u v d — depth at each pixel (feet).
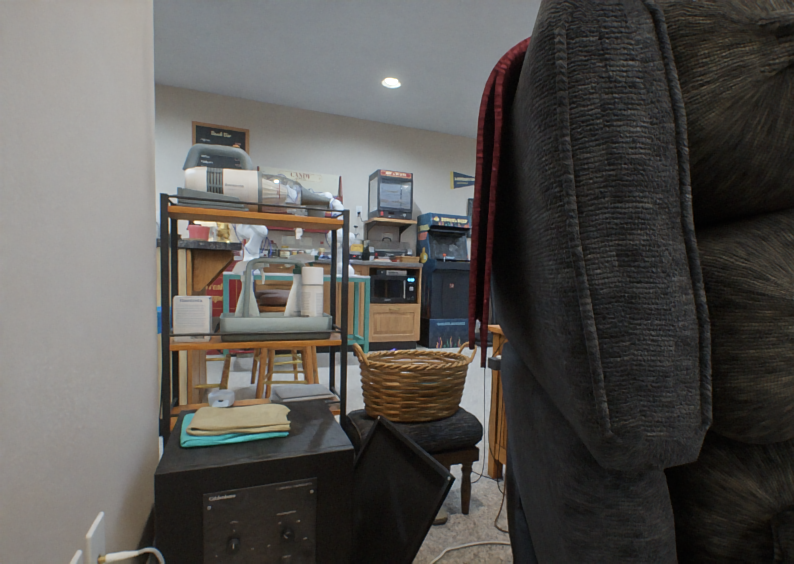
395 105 14.366
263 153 14.535
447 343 15.846
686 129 0.912
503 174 1.686
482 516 4.774
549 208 1.002
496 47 10.551
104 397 2.243
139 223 3.021
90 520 2.034
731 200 1.054
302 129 14.954
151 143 3.429
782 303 0.981
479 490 5.355
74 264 1.838
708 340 0.939
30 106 1.453
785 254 1.006
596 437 1.004
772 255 1.009
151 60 3.429
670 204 0.919
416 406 4.401
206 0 9.059
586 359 0.984
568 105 0.927
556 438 1.390
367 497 3.919
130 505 2.774
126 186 2.677
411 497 3.595
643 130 0.901
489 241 1.327
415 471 3.680
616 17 0.893
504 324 2.680
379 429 4.164
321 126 15.189
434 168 16.947
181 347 3.720
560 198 0.968
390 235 16.462
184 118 13.580
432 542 4.281
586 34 0.904
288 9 9.282
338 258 12.611
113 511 2.402
